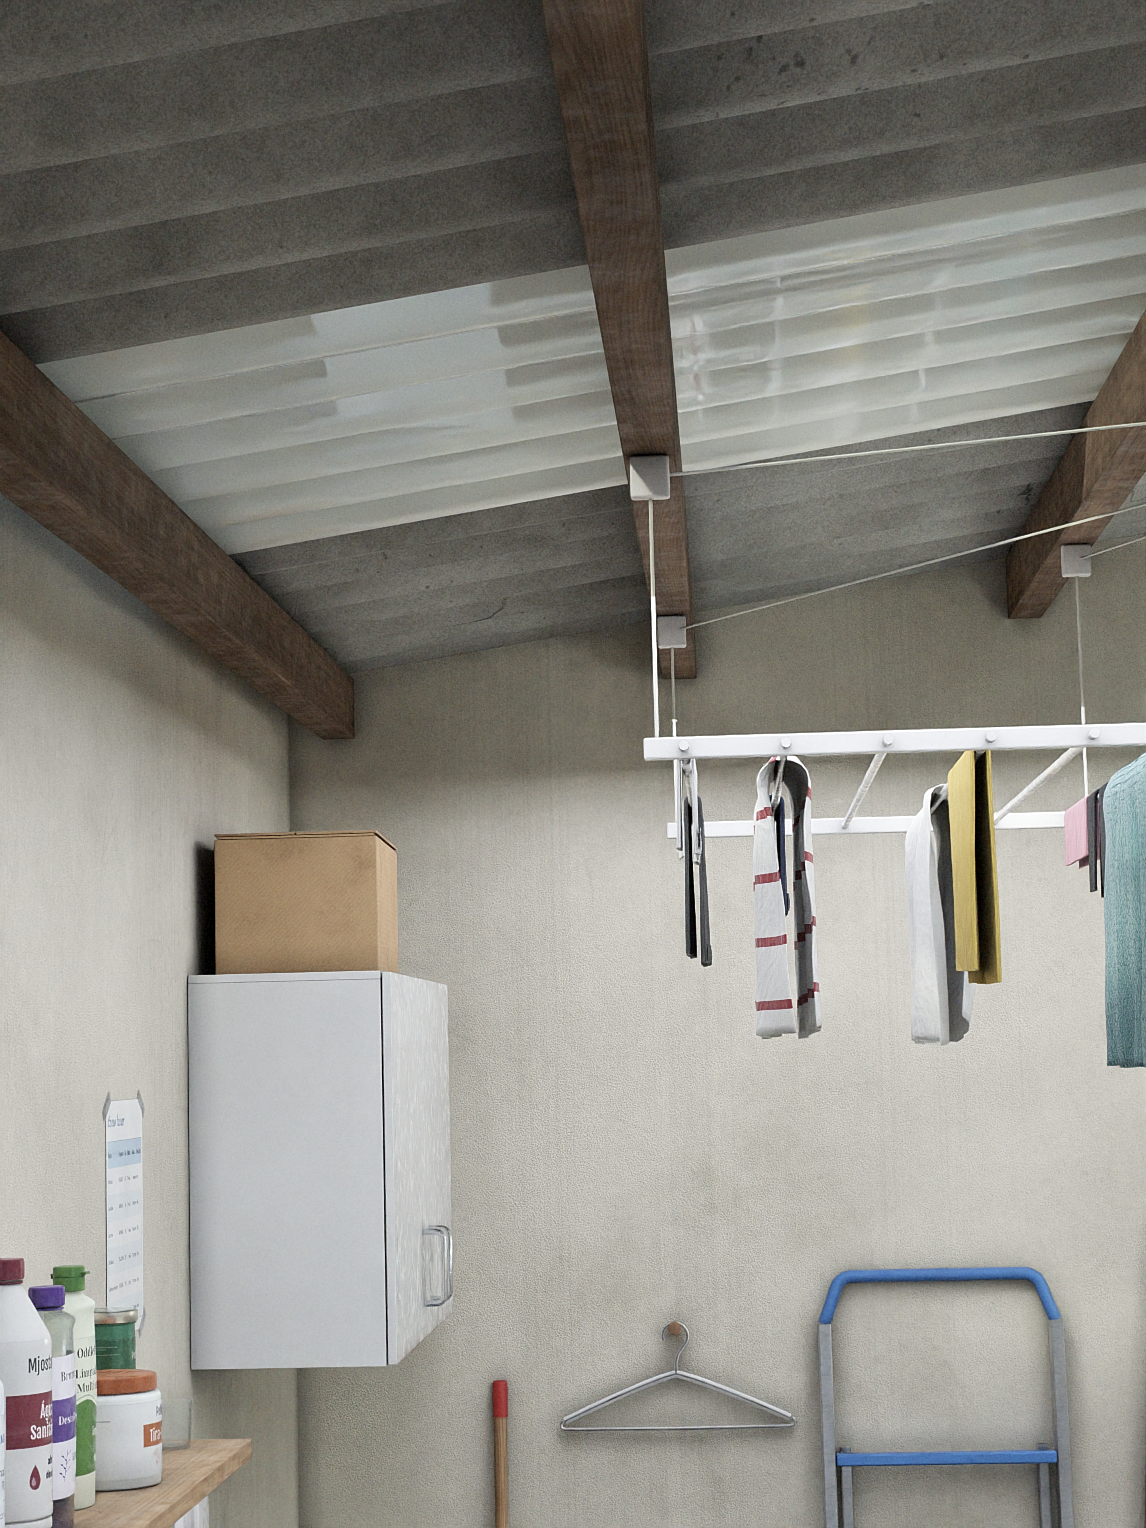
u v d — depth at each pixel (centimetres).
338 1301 389.8
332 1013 394.2
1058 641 490.1
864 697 491.1
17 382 261.8
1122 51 244.4
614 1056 486.7
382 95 216.4
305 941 401.7
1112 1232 478.5
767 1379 479.2
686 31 214.5
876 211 269.3
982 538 473.6
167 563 330.9
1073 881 485.4
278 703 444.0
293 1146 392.5
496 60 214.3
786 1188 482.5
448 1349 482.9
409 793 493.9
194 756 406.7
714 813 490.4
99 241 248.2
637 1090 485.9
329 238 250.4
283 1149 392.5
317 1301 389.9
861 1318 479.4
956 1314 478.5
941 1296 479.0
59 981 320.5
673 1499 477.9
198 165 231.1
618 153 204.3
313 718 464.6
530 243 265.9
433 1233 425.2
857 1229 481.1
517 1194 485.1
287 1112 393.1
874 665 491.6
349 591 424.7
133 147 217.9
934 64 231.3
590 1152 485.2
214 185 232.6
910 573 492.6
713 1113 484.7
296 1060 393.8
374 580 423.5
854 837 488.5
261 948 401.7
